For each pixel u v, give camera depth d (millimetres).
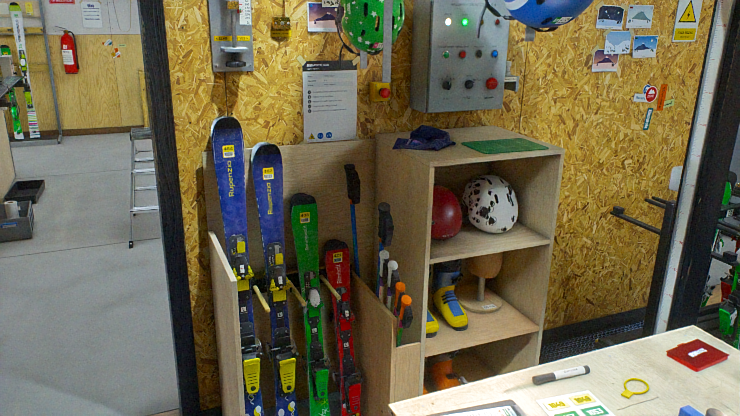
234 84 2073
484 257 2378
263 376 2442
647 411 1132
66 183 5593
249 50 2051
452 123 2465
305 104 2189
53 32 7095
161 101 1989
